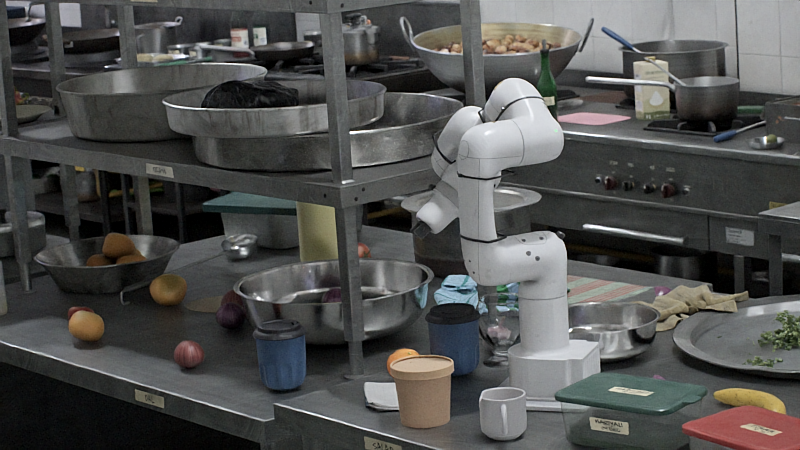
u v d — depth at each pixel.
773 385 3.313
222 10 8.878
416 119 4.118
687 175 6.200
